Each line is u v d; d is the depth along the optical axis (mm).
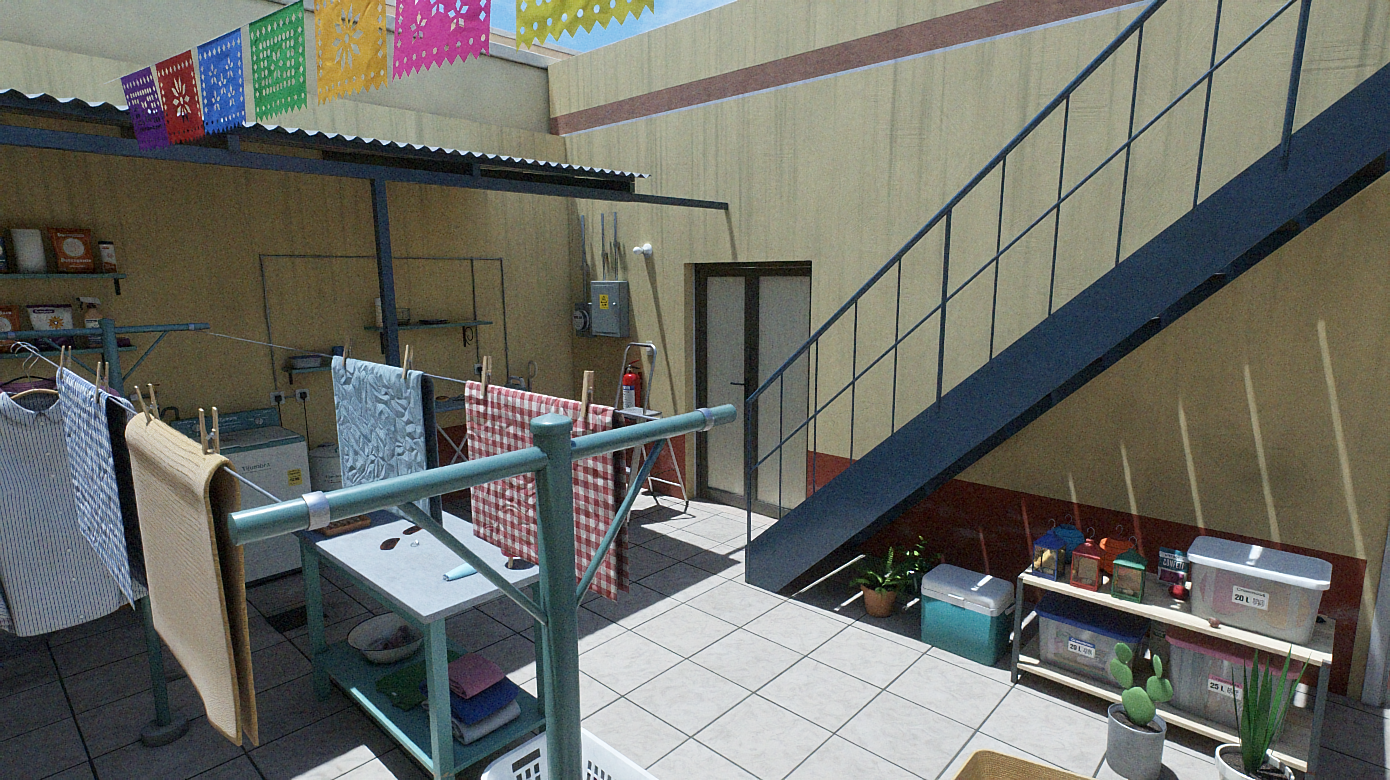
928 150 4004
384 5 1413
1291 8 2928
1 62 3664
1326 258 2949
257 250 4564
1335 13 2846
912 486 3392
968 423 3165
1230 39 3066
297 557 4367
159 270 4212
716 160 5053
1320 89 2899
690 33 5065
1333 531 3046
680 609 3889
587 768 2421
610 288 5855
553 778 840
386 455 1671
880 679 3217
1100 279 2741
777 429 5180
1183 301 3264
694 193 5235
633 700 3071
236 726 835
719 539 4896
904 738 2813
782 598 4012
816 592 4081
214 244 4393
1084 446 3653
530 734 2855
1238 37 3048
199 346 4395
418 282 5356
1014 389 3011
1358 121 2219
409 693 2749
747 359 5267
